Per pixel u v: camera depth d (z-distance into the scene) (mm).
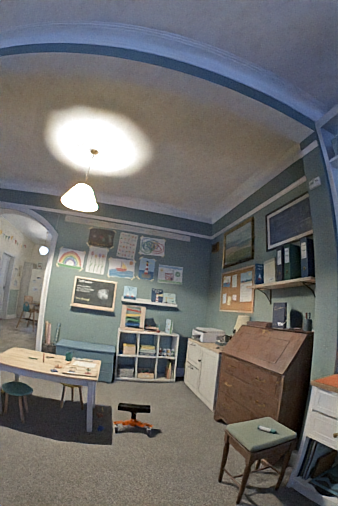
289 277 1731
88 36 1015
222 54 1205
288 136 1625
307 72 1195
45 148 2387
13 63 941
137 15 928
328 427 801
